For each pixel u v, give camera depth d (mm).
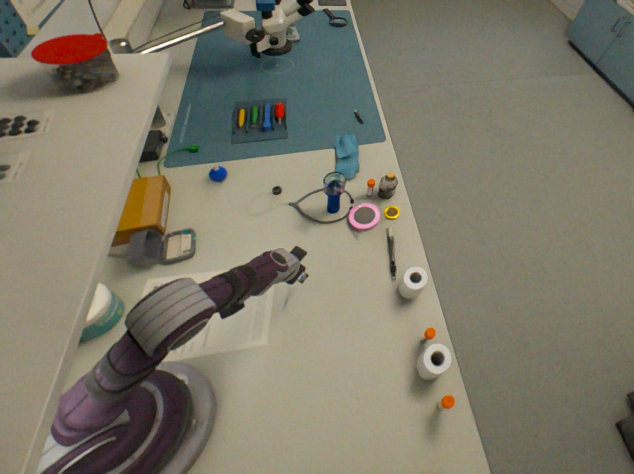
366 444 595
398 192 963
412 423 623
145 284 717
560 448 1134
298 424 600
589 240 1701
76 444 380
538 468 1092
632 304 1506
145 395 480
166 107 1060
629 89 2492
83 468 413
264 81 1203
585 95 2569
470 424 633
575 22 2930
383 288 778
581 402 1230
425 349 707
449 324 1347
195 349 653
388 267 813
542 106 2402
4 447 285
